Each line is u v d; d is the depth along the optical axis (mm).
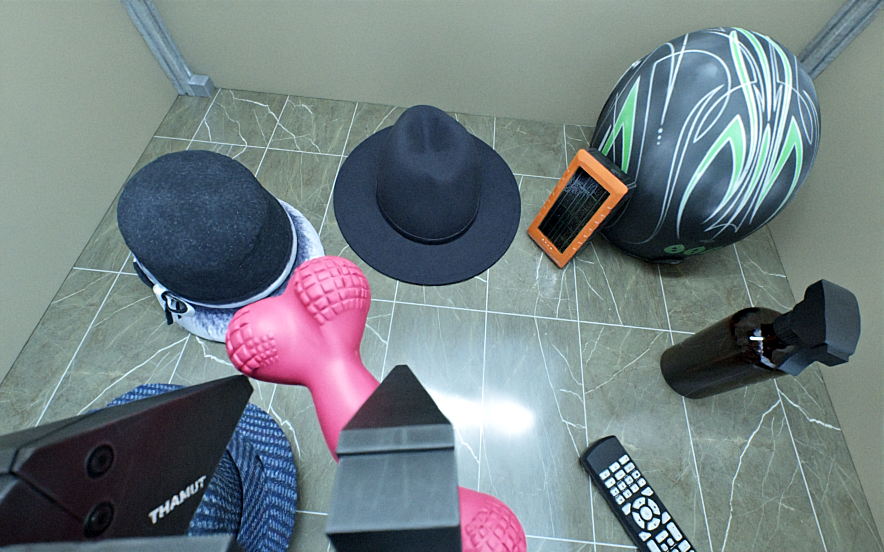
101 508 100
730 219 451
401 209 553
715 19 554
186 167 440
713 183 428
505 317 548
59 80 508
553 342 535
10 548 68
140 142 648
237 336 160
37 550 67
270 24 621
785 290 590
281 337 162
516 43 611
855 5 514
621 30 579
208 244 408
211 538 67
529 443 473
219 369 497
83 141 549
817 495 462
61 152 520
